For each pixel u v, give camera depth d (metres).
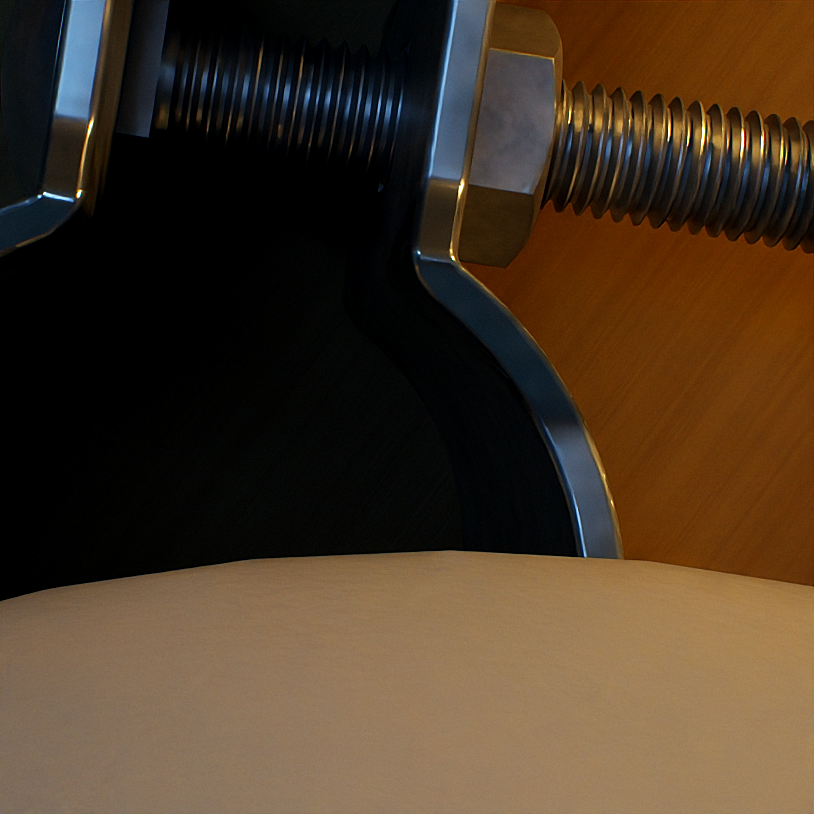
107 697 0.054
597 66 0.199
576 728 0.051
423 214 0.137
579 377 0.199
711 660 0.055
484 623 0.056
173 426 0.196
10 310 0.175
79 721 0.053
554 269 0.199
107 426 0.195
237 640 0.056
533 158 0.160
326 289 0.197
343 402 0.197
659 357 0.200
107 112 0.145
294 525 0.197
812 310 0.201
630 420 0.200
